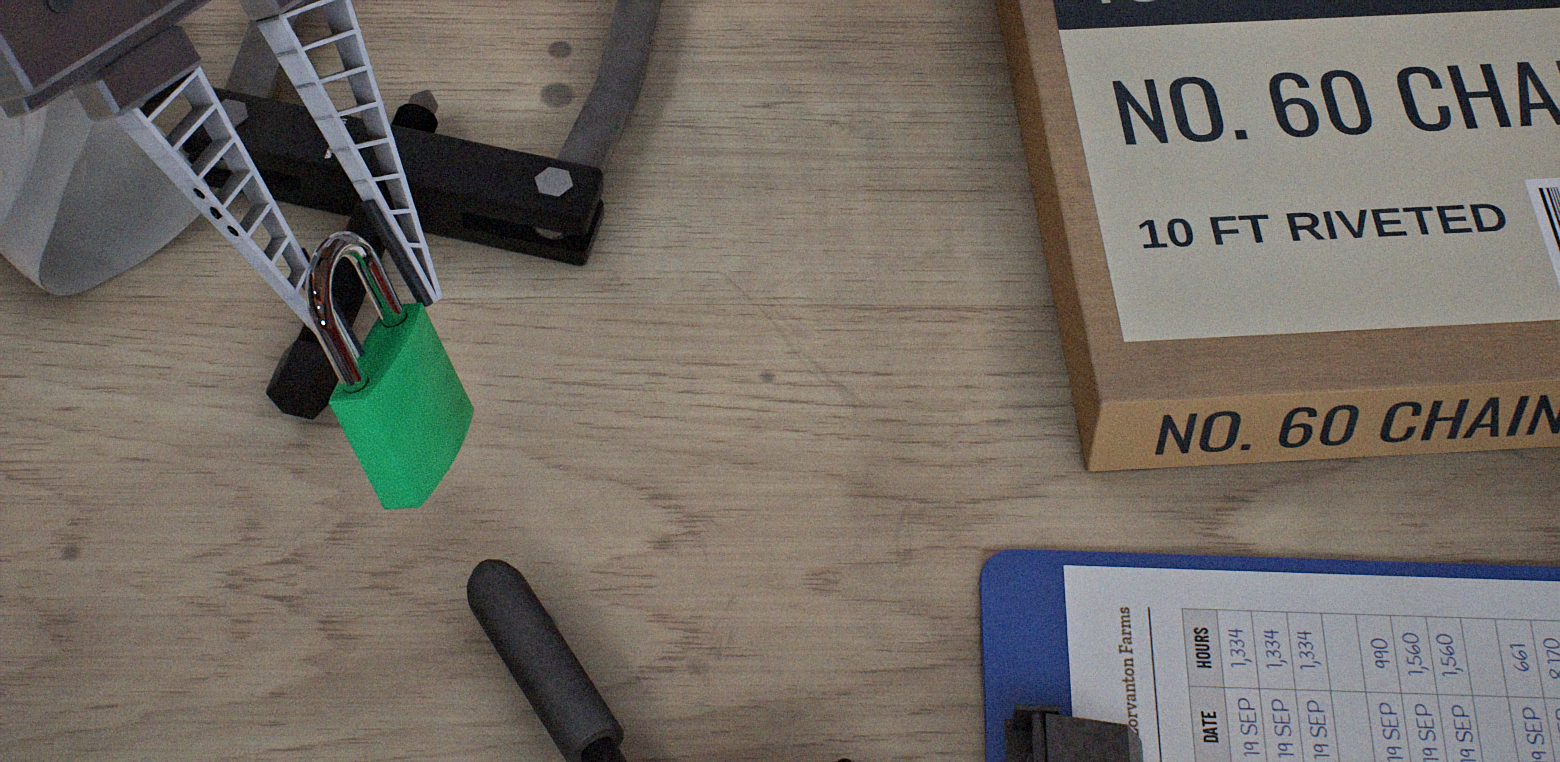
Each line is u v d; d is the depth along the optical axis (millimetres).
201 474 1025
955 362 1062
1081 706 968
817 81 1146
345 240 778
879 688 976
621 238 1095
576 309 1074
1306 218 1054
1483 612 994
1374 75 1099
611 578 1001
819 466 1032
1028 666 978
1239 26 1113
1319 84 1095
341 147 795
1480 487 1031
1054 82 1094
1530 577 1004
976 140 1129
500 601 964
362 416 779
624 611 993
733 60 1153
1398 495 1029
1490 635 988
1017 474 1031
